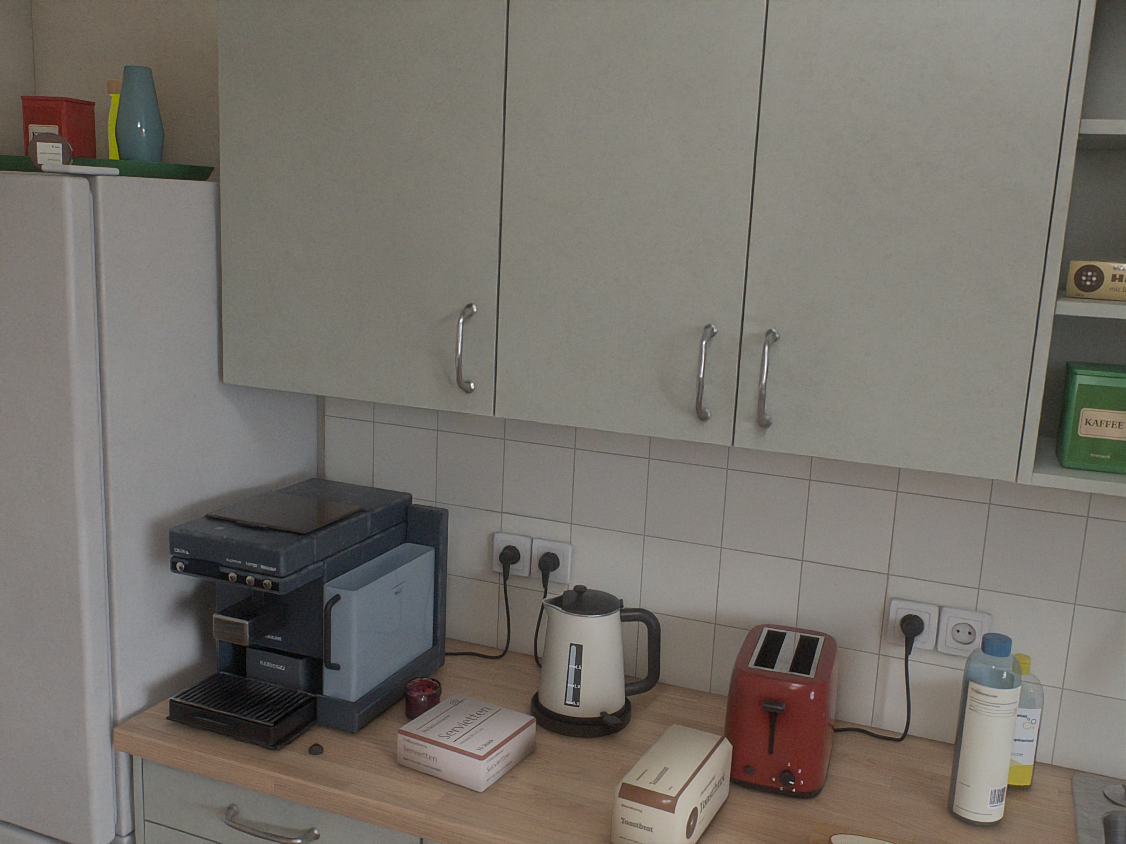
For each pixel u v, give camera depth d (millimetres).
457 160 1749
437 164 1763
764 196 1576
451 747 1712
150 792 1896
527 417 1779
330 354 1902
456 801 1672
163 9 2310
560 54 1655
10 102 2420
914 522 1892
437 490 2244
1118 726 1822
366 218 1830
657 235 1645
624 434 2068
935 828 1659
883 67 1487
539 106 1682
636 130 1631
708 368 1650
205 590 2057
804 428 1610
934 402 1535
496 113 1710
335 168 1836
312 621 1879
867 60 1493
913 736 1954
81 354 1714
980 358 1502
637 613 1925
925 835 1639
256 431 2143
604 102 1642
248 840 1828
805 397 1602
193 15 2284
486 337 1782
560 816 1644
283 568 1742
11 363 1754
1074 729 1849
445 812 1640
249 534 1799
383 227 1820
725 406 1650
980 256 1481
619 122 1638
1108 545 1781
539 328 1744
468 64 1714
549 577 2164
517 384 1775
